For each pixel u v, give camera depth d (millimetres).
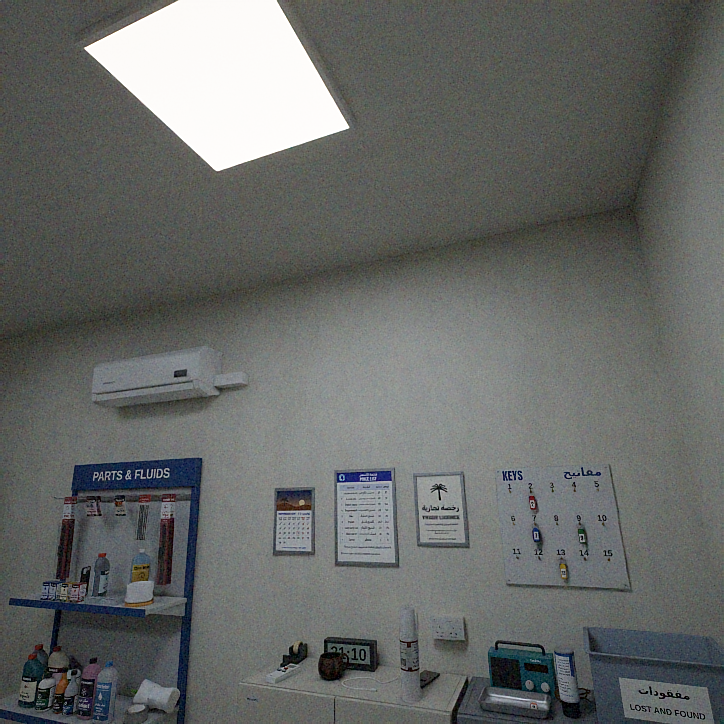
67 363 3377
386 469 2280
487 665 1924
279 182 1935
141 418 2976
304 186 1965
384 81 1469
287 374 2646
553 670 1732
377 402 2398
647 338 2004
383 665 2073
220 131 1595
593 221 2216
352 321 2573
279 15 1212
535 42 1354
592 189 2040
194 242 2377
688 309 1595
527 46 1365
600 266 2152
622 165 1891
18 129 1618
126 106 1535
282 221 2215
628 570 1826
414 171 1891
